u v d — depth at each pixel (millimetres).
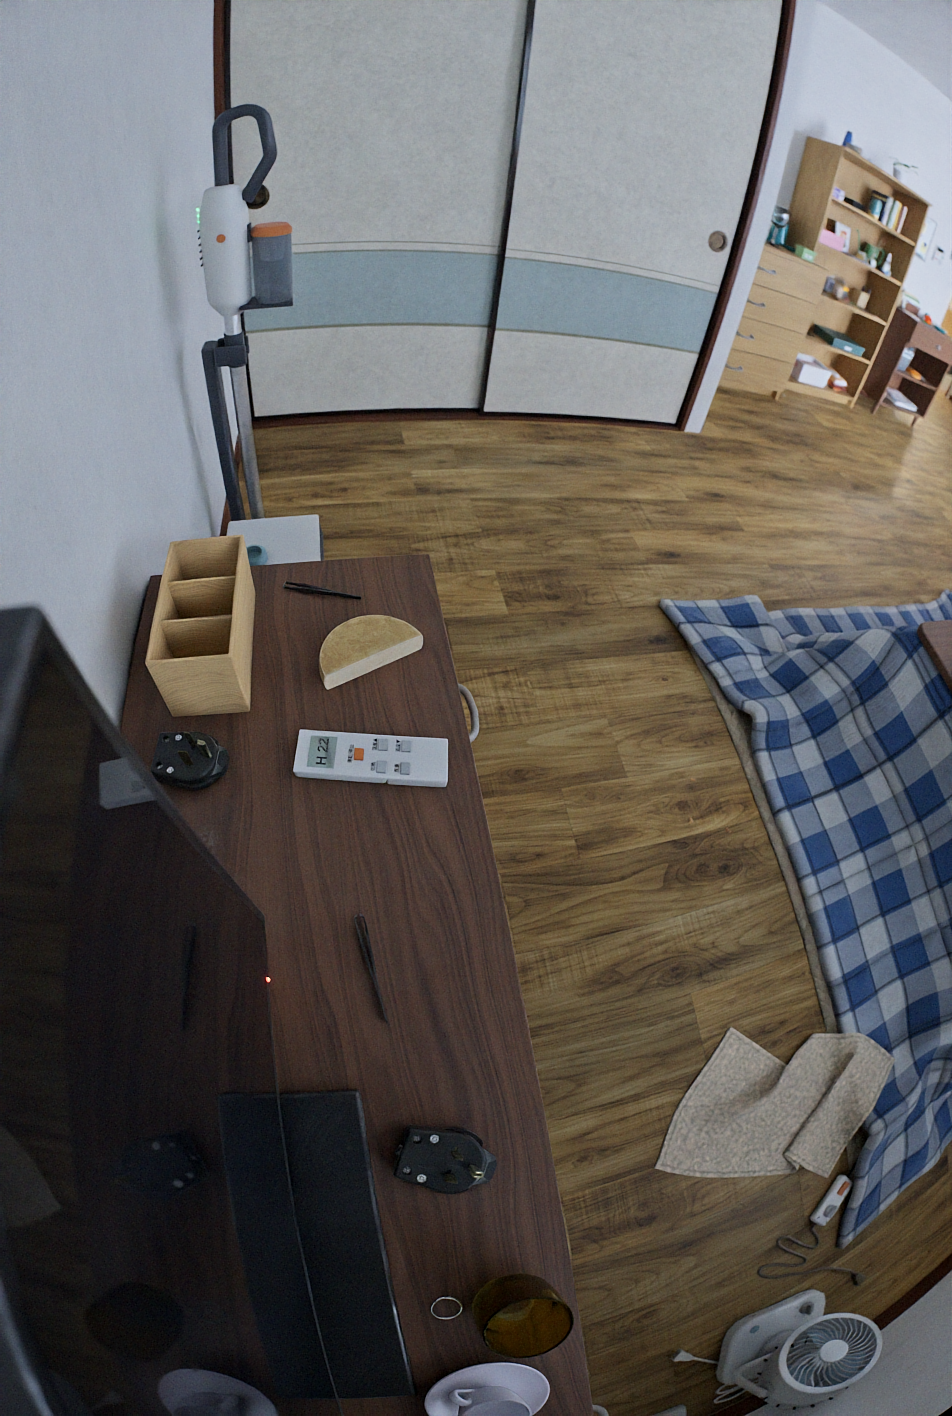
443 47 928
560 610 1385
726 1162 624
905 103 1153
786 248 1937
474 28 877
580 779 1107
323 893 550
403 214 1358
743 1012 808
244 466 1172
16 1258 52
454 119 1121
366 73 980
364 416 1907
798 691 1166
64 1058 116
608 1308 459
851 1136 592
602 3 768
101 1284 72
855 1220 456
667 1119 695
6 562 415
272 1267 209
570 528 1585
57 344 476
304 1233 322
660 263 1498
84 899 157
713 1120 670
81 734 176
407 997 490
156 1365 61
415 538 1514
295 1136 385
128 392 714
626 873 987
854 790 1022
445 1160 368
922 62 789
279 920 529
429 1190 368
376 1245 319
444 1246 328
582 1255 541
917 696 914
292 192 1253
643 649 1325
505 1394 179
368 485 1651
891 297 2049
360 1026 469
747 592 1483
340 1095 415
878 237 1926
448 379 1844
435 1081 438
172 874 253
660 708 1221
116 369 658
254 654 730
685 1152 648
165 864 245
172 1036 202
